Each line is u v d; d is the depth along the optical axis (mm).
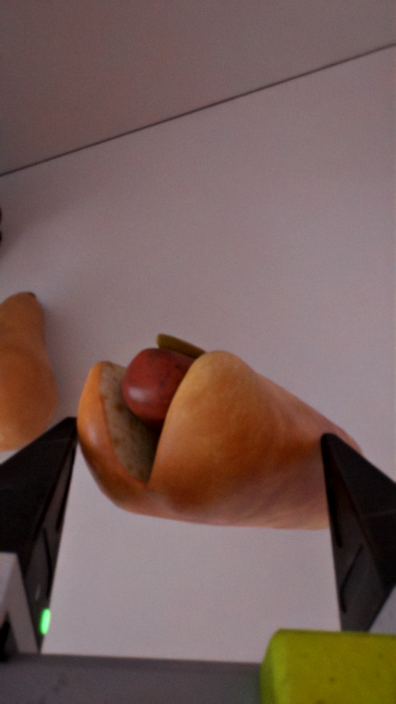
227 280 410
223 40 459
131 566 318
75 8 397
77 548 325
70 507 338
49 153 484
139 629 302
